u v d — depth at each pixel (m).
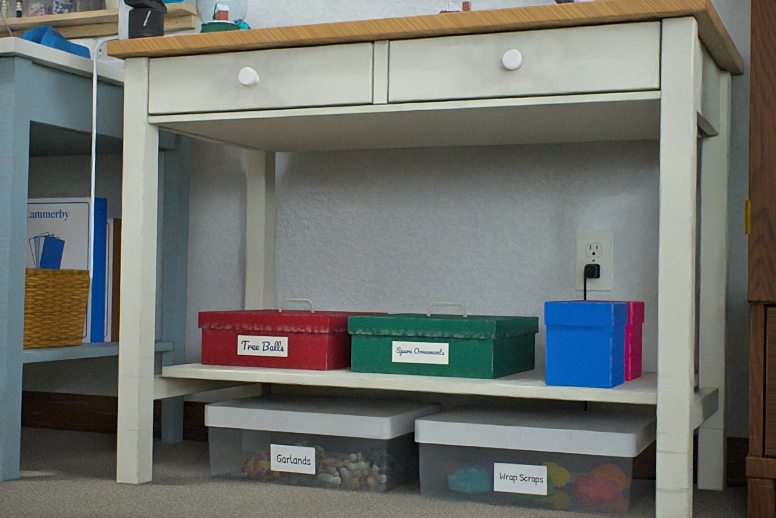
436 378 1.844
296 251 2.394
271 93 1.851
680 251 1.585
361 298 2.333
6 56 1.965
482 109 1.735
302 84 1.829
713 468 1.972
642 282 2.110
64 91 2.096
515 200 2.209
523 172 2.204
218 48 1.870
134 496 1.835
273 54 1.851
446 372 1.874
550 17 1.640
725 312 1.972
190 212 2.498
